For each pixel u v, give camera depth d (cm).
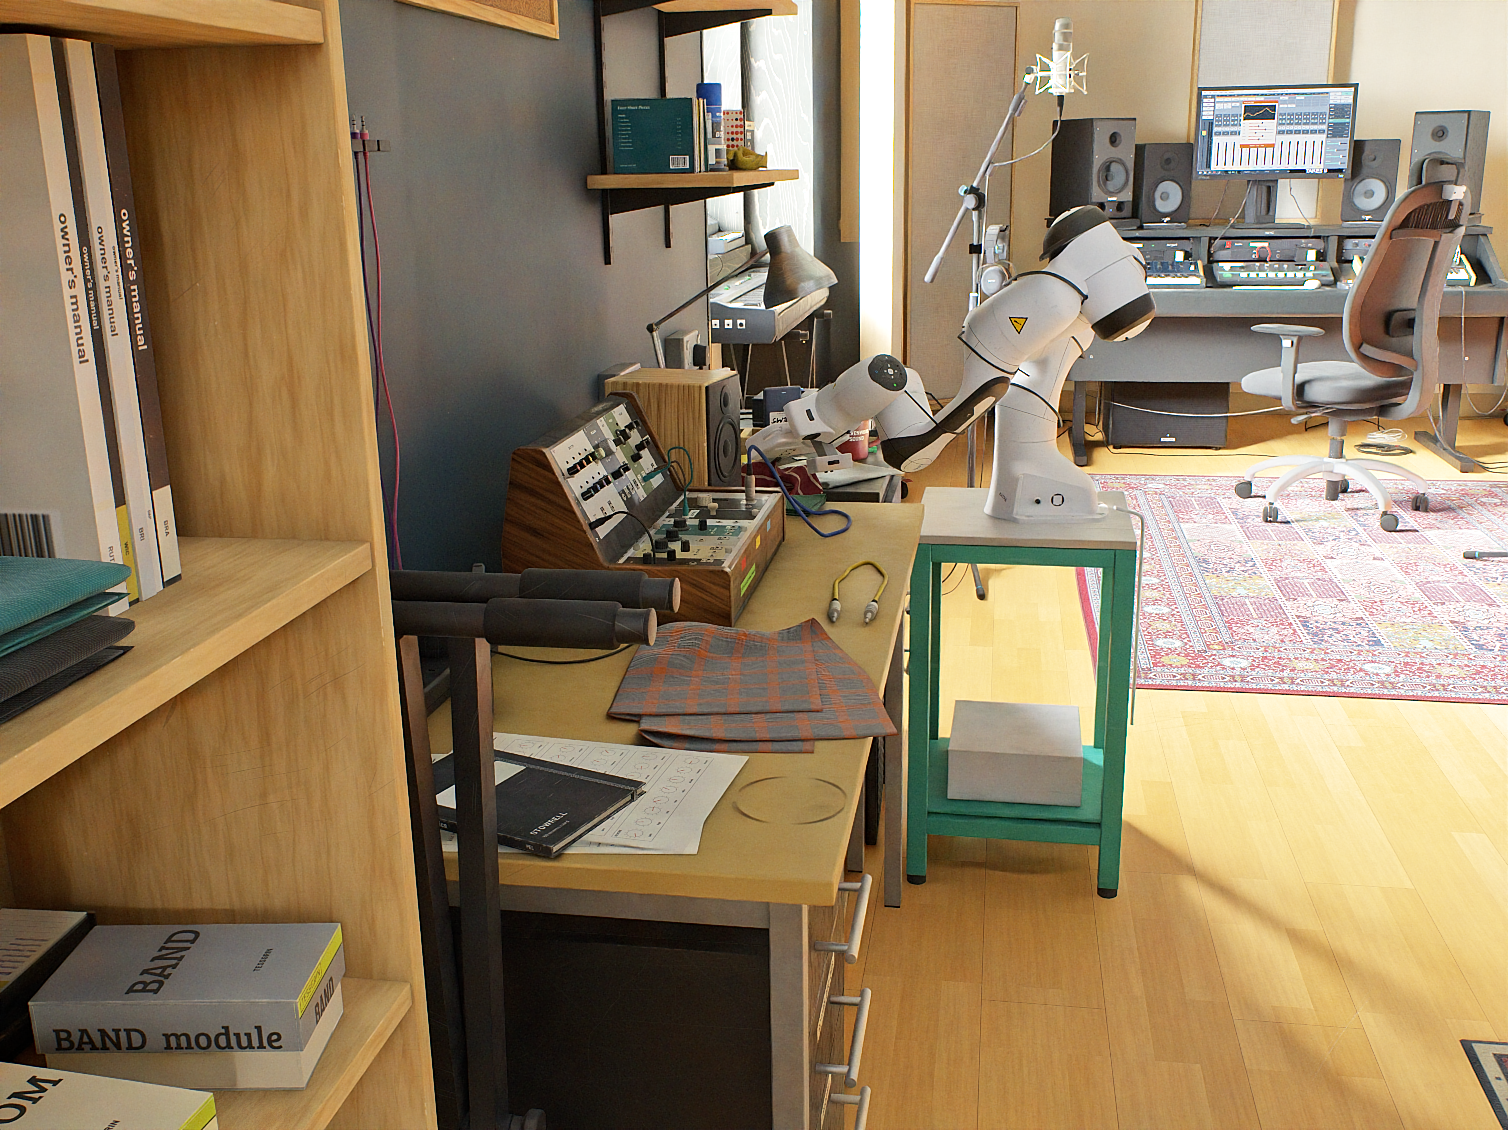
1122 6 706.7
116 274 78.2
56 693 67.1
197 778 100.3
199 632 75.5
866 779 280.3
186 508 94.8
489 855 114.9
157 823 101.8
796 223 548.0
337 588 88.8
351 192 88.5
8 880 105.0
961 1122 204.4
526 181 221.4
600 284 263.6
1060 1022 227.5
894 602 193.4
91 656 70.5
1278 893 265.8
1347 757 324.7
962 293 716.3
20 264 73.5
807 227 547.7
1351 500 559.3
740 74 531.3
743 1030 133.4
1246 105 629.6
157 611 79.2
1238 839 286.9
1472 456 637.4
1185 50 707.3
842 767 141.4
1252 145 633.4
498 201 209.5
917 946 250.1
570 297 245.6
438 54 186.0
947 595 449.4
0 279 73.9
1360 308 497.5
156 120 88.1
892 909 262.6
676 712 154.0
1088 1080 213.2
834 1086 169.4
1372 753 326.6
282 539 94.1
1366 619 417.9
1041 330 222.6
